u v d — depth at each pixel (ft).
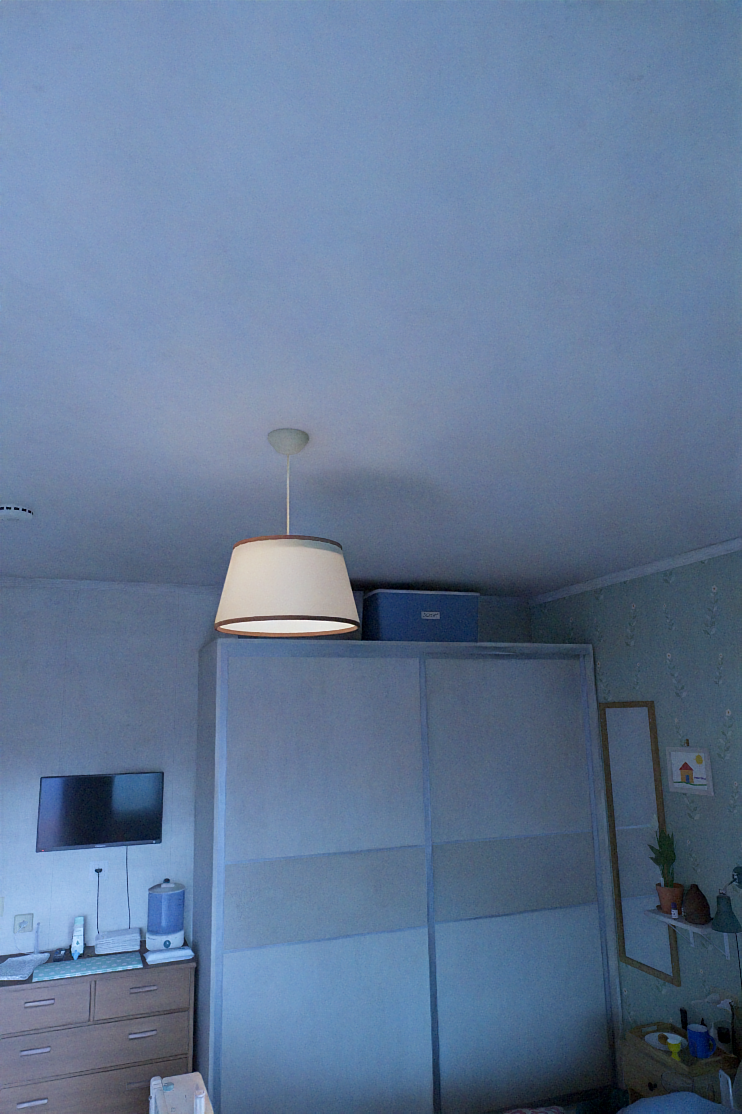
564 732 12.999
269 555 5.610
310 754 11.276
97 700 12.208
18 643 11.971
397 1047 10.874
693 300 4.342
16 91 2.812
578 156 3.201
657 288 4.211
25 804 11.562
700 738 10.928
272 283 4.083
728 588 10.588
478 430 6.250
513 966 11.849
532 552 10.995
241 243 3.735
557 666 13.212
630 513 8.958
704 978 10.632
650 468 7.319
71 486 7.489
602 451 6.815
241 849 10.670
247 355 4.882
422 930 11.336
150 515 8.598
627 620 12.547
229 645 11.131
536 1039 11.744
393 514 8.777
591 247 3.828
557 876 12.417
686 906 10.264
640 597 12.279
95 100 2.860
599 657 13.186
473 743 12.367
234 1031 10.178
